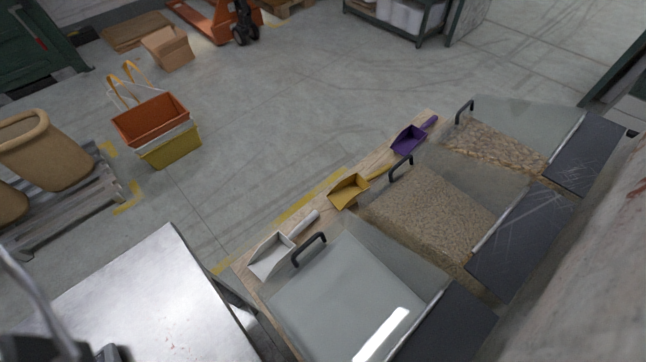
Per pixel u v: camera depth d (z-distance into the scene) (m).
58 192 1.671
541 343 0.340
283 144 1.988
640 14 2.776
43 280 1.507
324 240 0.530
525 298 0.482
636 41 1.659
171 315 0.571
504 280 0.419
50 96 2.401
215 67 2.542
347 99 2.229
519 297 0.520
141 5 3.077
